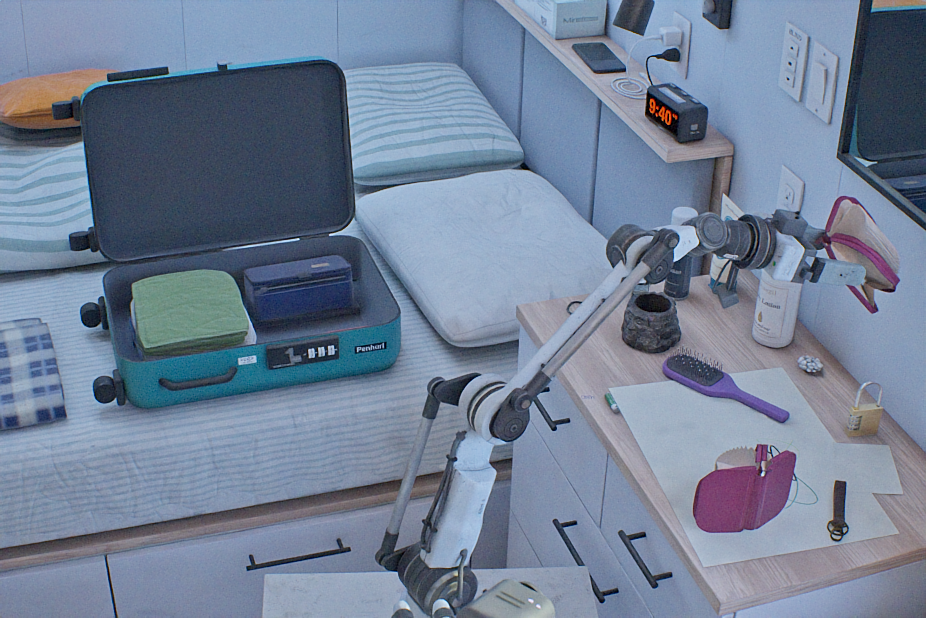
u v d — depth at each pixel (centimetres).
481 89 357.0
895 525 185.4
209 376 240.4
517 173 300.5
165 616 255.5
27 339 257.4
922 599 187.6
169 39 343.5
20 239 277.2
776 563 178.9
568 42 285.0
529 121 326.4
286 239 272.2
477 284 259.8
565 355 156.7
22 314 268.8
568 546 217.6
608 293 160.6
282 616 194.8
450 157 314.1
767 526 185.3
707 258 256.5
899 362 203.7
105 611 250.4
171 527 249.1
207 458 242.4
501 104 343.8
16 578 240.1
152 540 247.5
